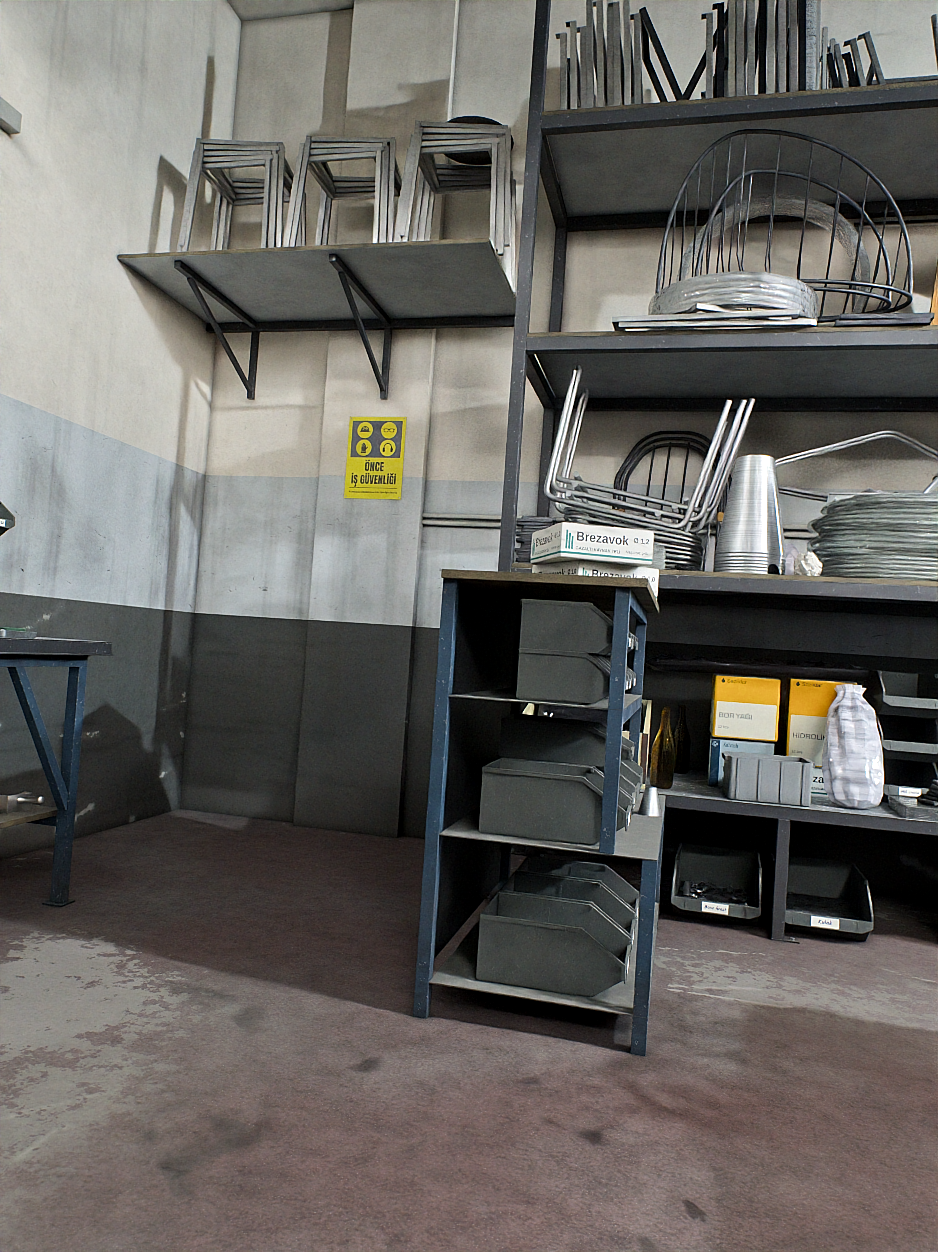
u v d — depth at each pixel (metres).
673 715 4.006
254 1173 1.515
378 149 3.804
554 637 2.207
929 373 3.472
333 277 3.863
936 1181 1.632
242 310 4.325
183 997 2.222
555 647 2.205
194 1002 2.196
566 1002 2.123
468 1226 1.414
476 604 2.593
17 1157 1.514
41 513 3.468
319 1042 2.024
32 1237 1.320
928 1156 1.716
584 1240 1.399
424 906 2.206
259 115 4.646
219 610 4.565
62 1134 1.591
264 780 4.461
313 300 4.140
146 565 4.161
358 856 3.812
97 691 3.865
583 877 2.863
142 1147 1.568
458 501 4.291
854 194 3.809
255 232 4.619
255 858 3.657
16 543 3.349
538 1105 1.809
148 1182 1.470
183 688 4.533
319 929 2.815
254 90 4.660
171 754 4.461
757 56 3.579
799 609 3.844
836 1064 2.094
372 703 4.283
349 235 4.428
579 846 2.169
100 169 3.685
